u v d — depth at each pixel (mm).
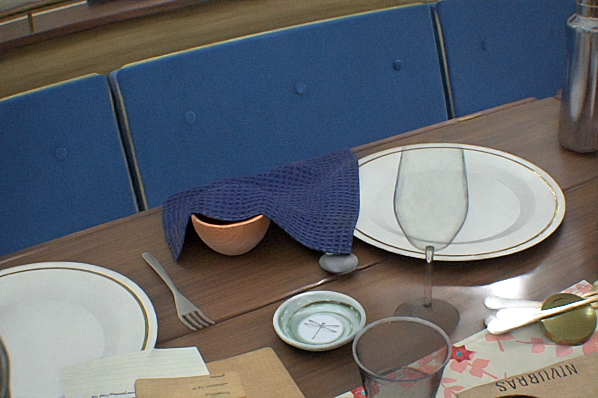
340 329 820
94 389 722
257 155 1476
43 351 813
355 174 1088
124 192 1370
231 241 930
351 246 973
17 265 975
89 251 996
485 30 1673
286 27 1493
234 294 899
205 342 826
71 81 1298
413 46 1593
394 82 1587
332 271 906
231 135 1445
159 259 971
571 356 767
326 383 762
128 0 1413
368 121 1574
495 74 1706
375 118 1580
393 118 1600
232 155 1453
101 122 1328
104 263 970
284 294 894
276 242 991
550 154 1167
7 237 1284
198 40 1461
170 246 985
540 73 1769
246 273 935
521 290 873
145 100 1358
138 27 1389
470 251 918
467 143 1212
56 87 1281
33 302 893
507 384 710
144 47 1412
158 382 744
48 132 1287
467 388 741
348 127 1555
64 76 1357
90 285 901
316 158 1184
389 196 1067
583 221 993
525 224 967
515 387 706
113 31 1367
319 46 1495
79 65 1363
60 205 1319
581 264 909
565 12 1780
